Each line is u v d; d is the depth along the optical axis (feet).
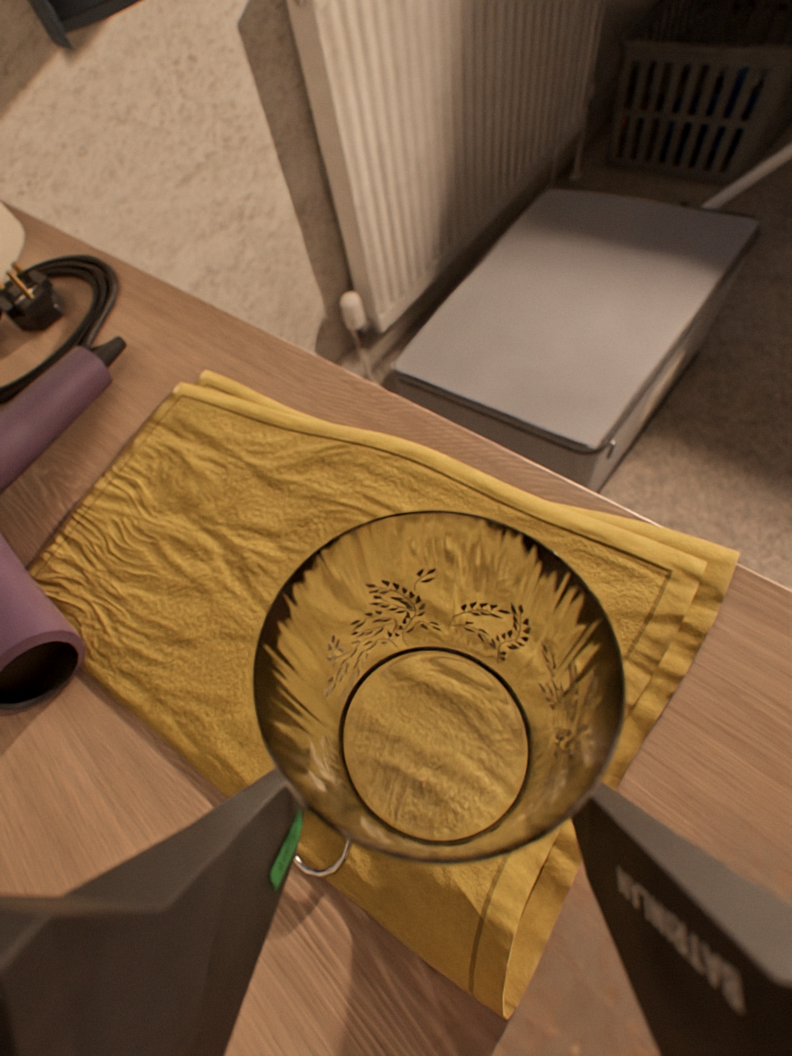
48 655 0.841
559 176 4.900
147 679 0.826
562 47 3.592
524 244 3.244
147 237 2.591
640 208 3.108
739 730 0.592
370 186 3.068
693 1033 0.219
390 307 3.784
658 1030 0.246
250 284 3.172
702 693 0.618
